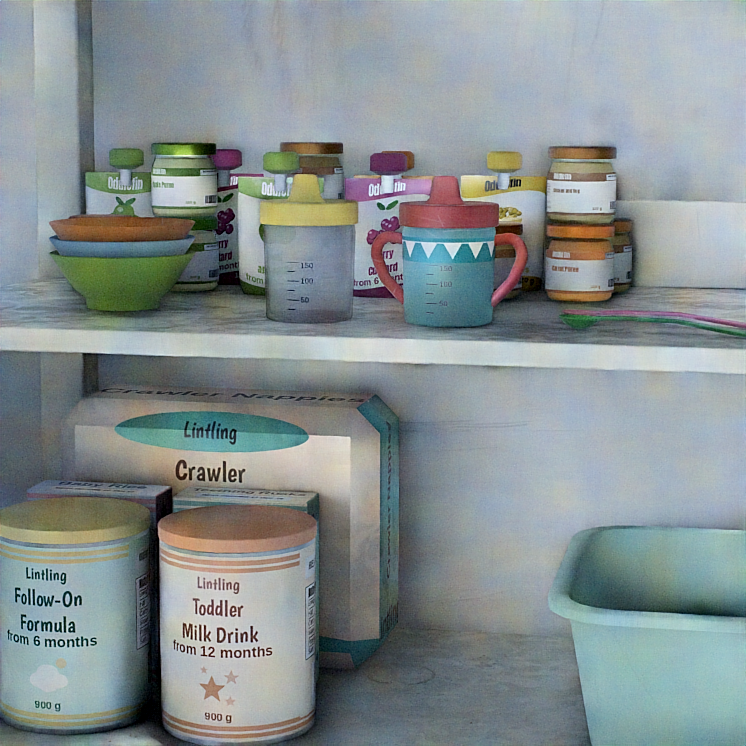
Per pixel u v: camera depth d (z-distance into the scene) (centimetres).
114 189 175.0
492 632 185.6
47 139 179.2
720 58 173.5
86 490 164.2
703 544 166.7
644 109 175.5
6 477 193.6
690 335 137.2
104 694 151.8
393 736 151.4
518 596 184.6
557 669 169.5
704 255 171.4
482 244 140.9
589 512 182.0
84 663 150.7
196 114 184.2
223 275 173.3
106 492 163.4
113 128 186.1
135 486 166.0
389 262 161.8
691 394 178.4
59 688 150.8
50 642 150.3
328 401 169.4
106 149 186.5
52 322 143.7
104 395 172.3
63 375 182.3
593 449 181.0
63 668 150.5
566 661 172.0
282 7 181.0
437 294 140.8
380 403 172.7
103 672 151.5
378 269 144.6
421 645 176.9
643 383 179.2
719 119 174.3
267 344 136.6
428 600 186.5
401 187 162.0
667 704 142.4
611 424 180.3
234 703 148.1
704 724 142.2
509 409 182.1
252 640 147.6
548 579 183.7
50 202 180.0
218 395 172.6
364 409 167.4
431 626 186.8
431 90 179.3
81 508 156.9
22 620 150.9
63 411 182.8
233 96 183.2
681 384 178.5
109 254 148.8
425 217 140.0
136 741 150.0
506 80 177.7
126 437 168.4
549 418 181.5
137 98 185.1
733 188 174.9
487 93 178.2
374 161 161.0
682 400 178.7
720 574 166.4
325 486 165.0
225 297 162.6
